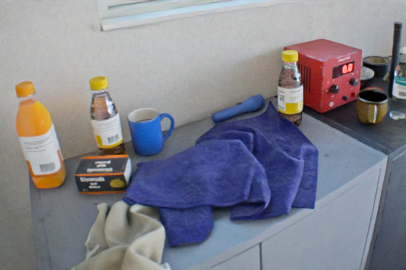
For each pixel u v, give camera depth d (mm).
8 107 658
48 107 714
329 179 686
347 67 971
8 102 656
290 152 780
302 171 689
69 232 528
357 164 730
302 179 685
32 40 665
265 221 577
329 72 931
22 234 717
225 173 678
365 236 804
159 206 581
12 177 685
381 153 763
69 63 725
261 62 1052
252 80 1048
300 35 1122
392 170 787
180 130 904
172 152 801
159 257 484
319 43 1070
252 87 1054
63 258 468
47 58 693
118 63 795
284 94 873
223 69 977
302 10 1103
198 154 722
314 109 976
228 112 947
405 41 1534
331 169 719
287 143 824
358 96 895
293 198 615
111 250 445
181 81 907
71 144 763
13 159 682
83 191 633
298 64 1000
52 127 653
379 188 770
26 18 648
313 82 958
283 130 883
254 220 581
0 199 672
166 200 598
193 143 841
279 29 1064
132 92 832
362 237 795
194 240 521
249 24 994
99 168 647
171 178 659
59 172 652
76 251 487
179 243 511
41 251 474
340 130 879
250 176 648
